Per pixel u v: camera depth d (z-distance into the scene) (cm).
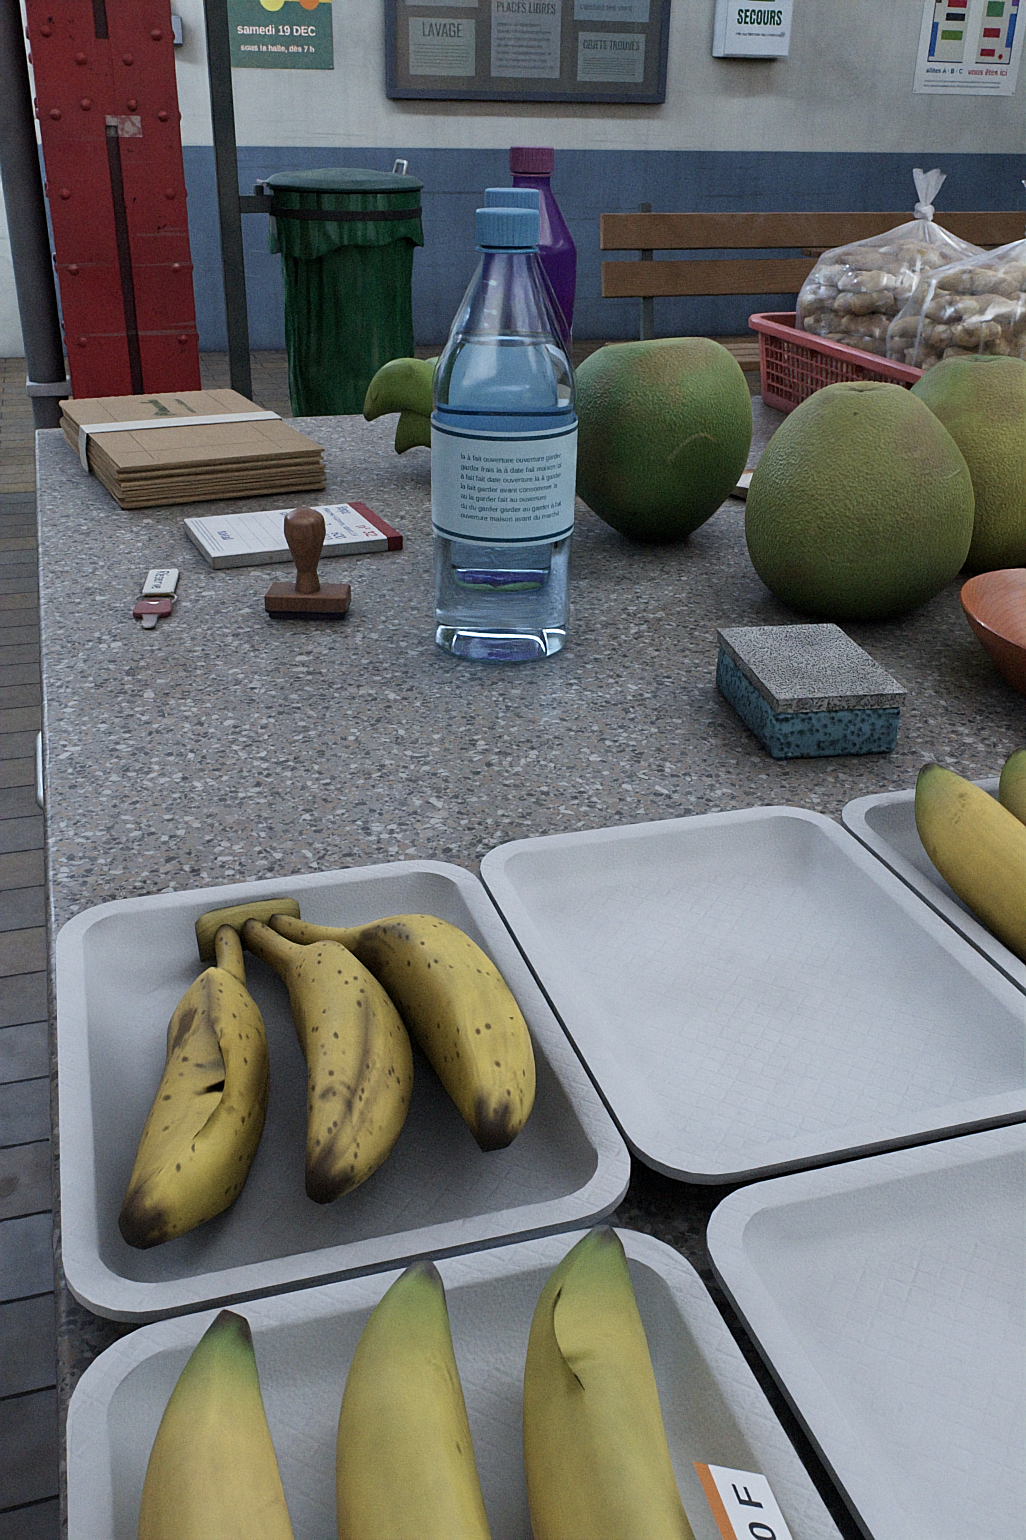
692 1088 44.5
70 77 296.9
